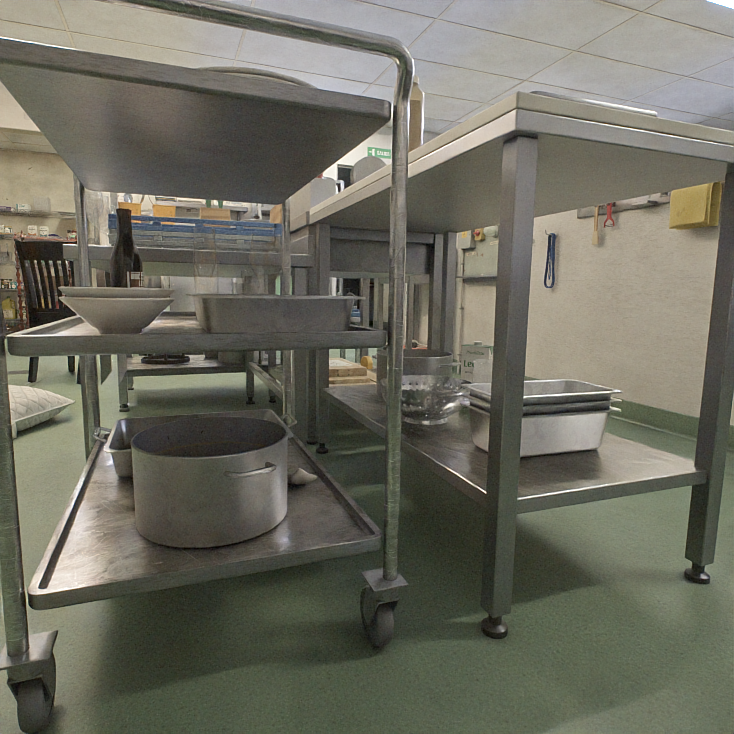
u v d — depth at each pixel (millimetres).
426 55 4211
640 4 3430
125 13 3645
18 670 652
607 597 1044
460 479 1007
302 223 1968
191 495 794
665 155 894
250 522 835
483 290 3656
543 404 1106
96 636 902
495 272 3495
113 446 1146
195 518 800
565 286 2903
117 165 1042
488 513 904
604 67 4379
